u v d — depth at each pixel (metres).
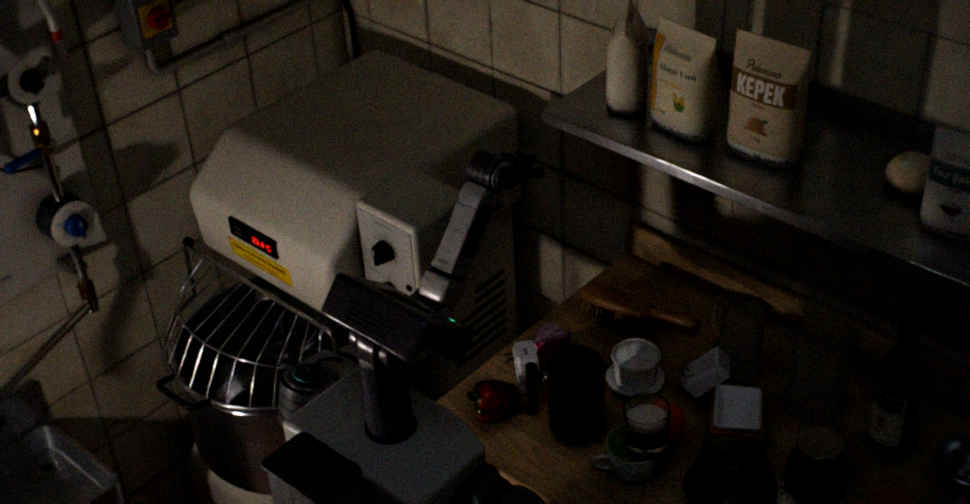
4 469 2.939
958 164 1.981
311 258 2.611
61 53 2.575
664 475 2.372
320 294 2.657
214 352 3.103
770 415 2.483
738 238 2.695
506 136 2.870
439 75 2.991
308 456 1.910
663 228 2.832
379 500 1.939
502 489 1.969
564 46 2.768
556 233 3.088
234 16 2.983
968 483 2.259
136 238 3.008
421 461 1.952
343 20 3.253
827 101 2.367
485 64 2.968
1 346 2.834
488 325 3.153
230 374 3.180
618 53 2.310
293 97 2.931
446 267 2.432
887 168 2.158
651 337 2.679
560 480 2.373
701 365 2.515
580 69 2.769
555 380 2.350
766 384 2.552
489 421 2.502
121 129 2.860
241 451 2.807
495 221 3.009
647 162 2.288
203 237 2.901
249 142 2.795
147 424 3.261
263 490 2.867
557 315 2.748
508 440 2.460
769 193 2.167
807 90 2.154
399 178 2.613
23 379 2.912
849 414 2.476
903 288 2.466
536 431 2.476
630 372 2.506
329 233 2.607
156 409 3.267
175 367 2.846
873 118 2.318
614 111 2.387
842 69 2.322
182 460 3.408
